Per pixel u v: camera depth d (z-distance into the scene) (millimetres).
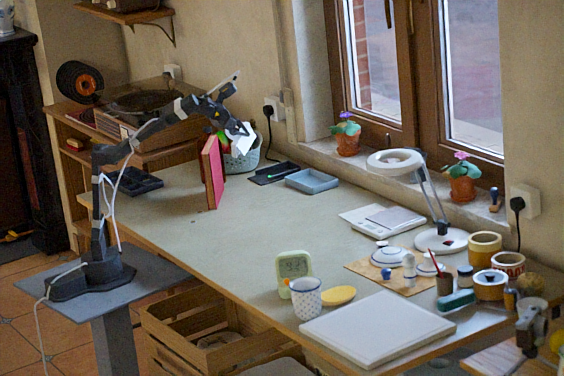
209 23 4963
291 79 4533
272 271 3715
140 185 4406
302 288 3423
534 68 3403
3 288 5657
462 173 3824
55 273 4112
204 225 4115
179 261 3870
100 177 3908
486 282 3380
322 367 4285
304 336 3306
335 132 4355
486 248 3567
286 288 3507
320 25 4473
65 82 5446
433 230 3813
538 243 3591
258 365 4347
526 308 3216
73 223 5723
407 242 3813
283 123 4673
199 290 4744
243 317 4801
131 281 3986
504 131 3583
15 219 6101
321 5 4455
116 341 4058
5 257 5980
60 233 5949
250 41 4717
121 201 4408
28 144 5791
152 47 5489
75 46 5629
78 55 5647
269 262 3779
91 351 4986
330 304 3459
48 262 5884
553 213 3500
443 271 3569
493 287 3362
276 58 4584
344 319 3334
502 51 3496
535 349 3049
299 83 4492
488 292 3370
